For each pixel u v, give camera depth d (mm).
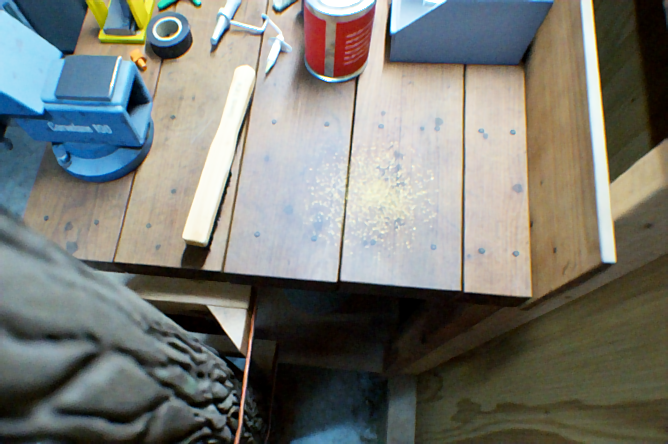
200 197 439
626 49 455
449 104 487
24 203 1586
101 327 182
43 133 468
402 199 459
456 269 432
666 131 387
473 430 775
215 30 526
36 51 426
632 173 313
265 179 482
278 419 1111
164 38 554
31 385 132
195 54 542
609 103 475
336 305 1101
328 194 470
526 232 437
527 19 440
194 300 502
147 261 466
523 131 469
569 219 371
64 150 492
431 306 673
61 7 1487
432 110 487
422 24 459
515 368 636
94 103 419
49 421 143
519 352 628
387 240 448
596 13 518
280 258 453
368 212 459
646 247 362
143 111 476
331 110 500
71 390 156
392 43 500
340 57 475
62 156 483
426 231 447
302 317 1160
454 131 477
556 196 397
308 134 494
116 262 471
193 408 315
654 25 417
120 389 192
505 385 663
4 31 404
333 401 1286
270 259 454
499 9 433
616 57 471
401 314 1302
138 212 485
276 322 1163
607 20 494
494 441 682
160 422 247
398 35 476
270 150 492
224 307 497
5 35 405
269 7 553
